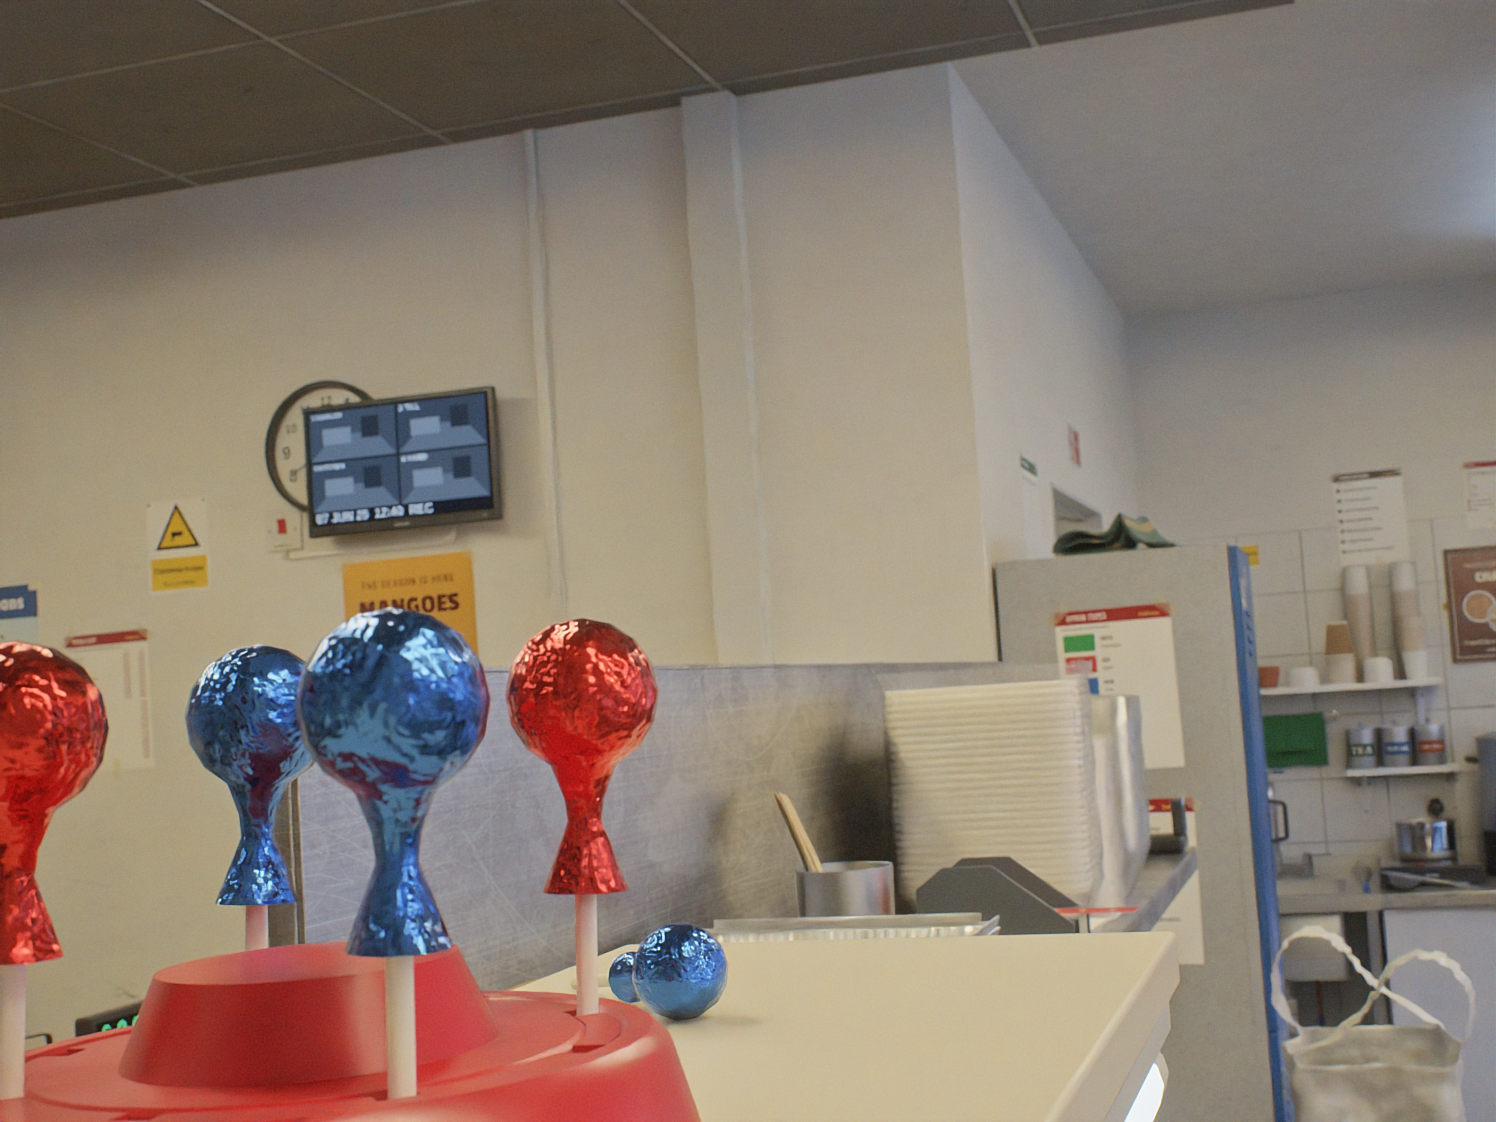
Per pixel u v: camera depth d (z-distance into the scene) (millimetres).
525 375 3807
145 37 3177
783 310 3646
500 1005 336
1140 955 587
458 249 3866
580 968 326
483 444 3750
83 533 4114
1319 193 4772
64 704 278
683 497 3692
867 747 1749
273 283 3996
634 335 3739
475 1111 259
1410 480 5998
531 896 1026
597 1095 273
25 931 280
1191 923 3399
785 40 3396
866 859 1712
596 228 3774
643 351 3731
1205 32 3507
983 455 3576
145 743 4040
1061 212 4793
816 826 1566
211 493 4019
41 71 3305
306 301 3969
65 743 278
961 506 3522
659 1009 515
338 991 283
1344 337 6079
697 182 3659
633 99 3670
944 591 3525
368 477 3826
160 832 4020
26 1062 312
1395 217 5088
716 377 3629
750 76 3580
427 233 3889
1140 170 4441
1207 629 3415
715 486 3620
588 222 3780
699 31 3322
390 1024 262
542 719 320
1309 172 4561
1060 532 5260
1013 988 540
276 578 3962
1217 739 3401
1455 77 3882
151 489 4065
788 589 3618
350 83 3472
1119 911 1317
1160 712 3433
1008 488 3814
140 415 4082
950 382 3539
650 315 3730
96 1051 315
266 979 284
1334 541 6060
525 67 3448
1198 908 3397
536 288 3791
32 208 4146
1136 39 3520
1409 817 5946
